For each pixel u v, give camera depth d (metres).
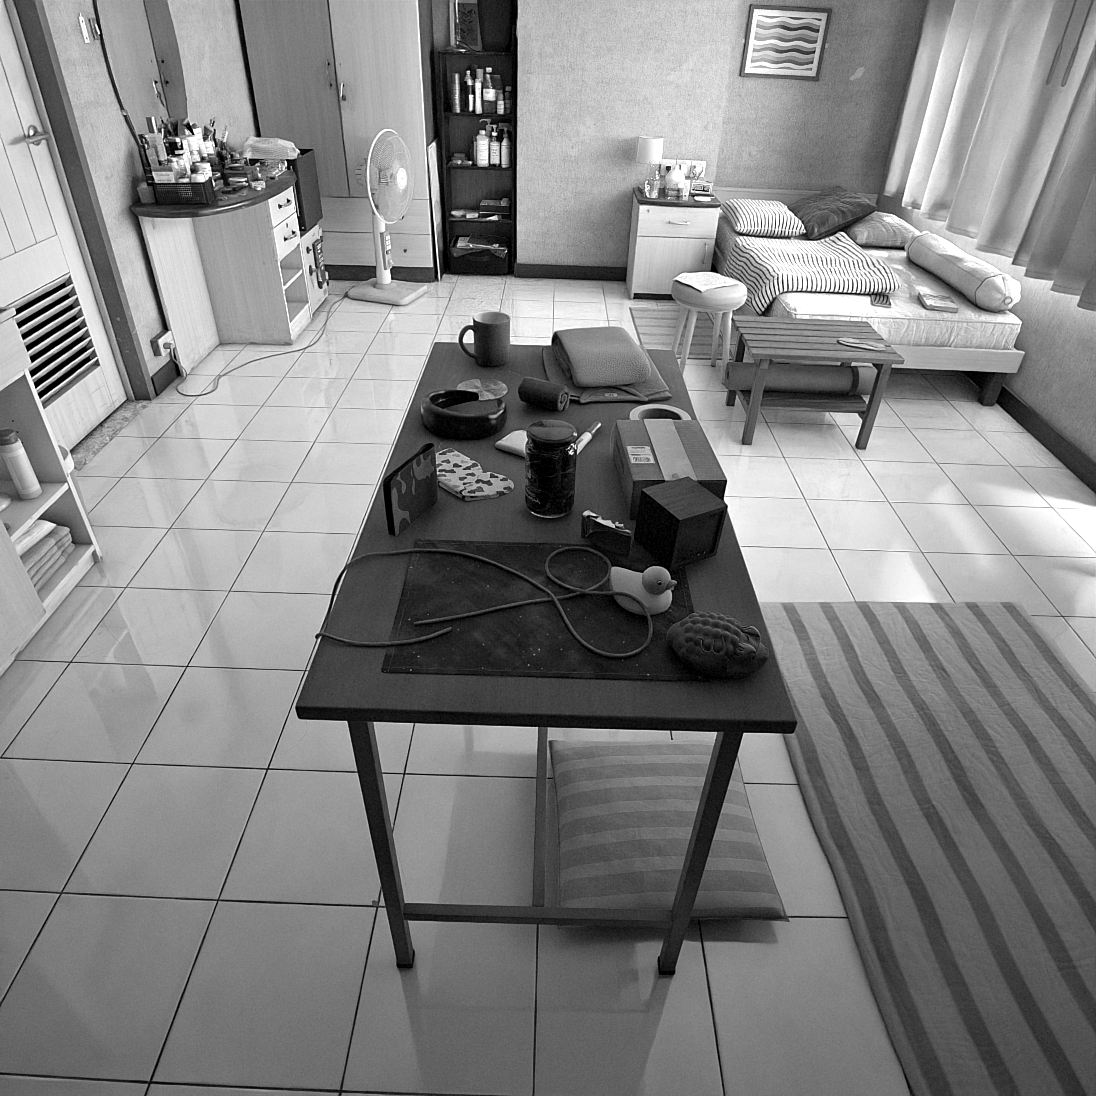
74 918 1.321
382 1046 1.176
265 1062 1.150
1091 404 2.729
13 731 1.657
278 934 1.315
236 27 3.708
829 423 3.078
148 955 1.275
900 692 1.840
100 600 2.032
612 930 1.342
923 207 3.641
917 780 1.625
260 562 2.194
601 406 1.427
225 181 3.241
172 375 3.204
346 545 2.277
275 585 2.110
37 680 1.785
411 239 4.319
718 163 4.522
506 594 0.958
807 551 2.327
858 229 3.918
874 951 1.314
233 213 3.237
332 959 1.283
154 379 3.057
